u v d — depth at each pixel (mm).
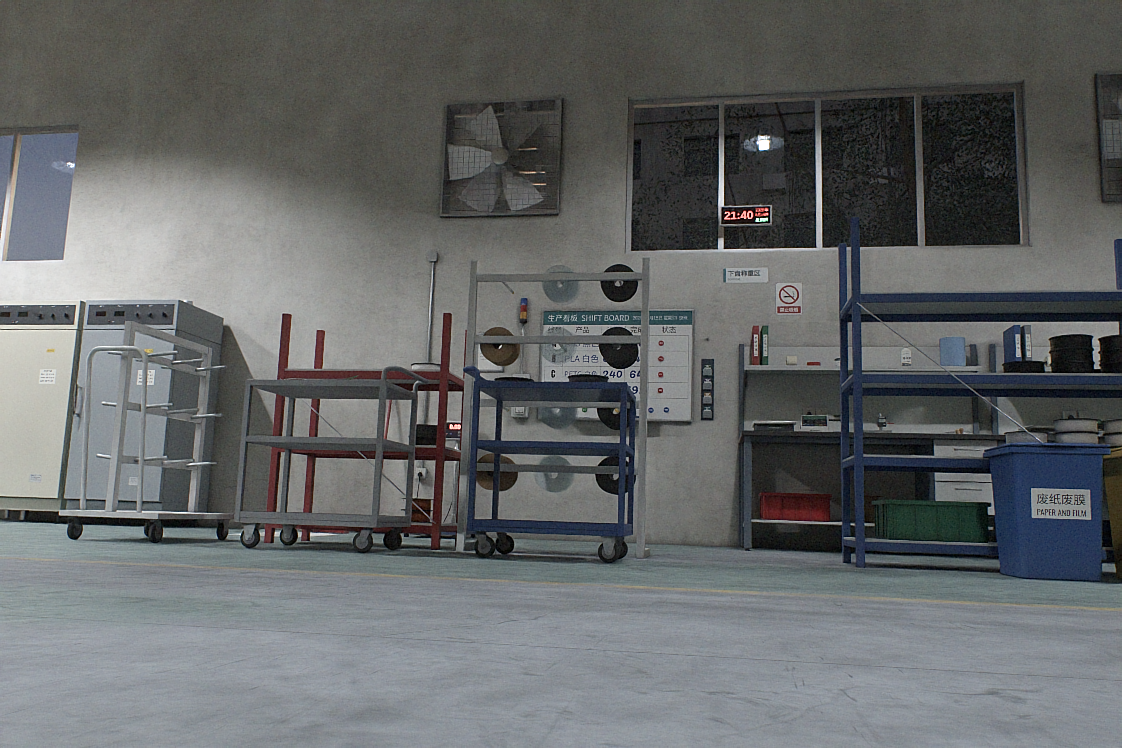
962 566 4943
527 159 7867
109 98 8644
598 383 4168
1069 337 4474
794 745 870
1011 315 4946
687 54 7738
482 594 2338
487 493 7448
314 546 4762
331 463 7713
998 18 7341
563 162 7777
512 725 914
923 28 7431
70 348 7448
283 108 8313
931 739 913
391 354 7773
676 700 1066
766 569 3983
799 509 6547
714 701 1067
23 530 5635
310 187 8144
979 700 1128
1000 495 4189
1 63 8916
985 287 7039
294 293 8012
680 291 7436
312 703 985
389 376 4990
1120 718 1047
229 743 810
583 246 7633
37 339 7513
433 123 8038
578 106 7832
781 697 1105
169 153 8442
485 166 7953
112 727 853
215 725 873
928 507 4481
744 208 7416
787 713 1014
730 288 7371
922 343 7054
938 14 7428
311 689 1059
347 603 2013
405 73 8159
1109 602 2763
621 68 7820
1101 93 7310
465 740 848
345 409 7766
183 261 8245
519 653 1381
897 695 1143
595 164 7726
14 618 1586
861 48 7492
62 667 1145
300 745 811
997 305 4780
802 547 6972
